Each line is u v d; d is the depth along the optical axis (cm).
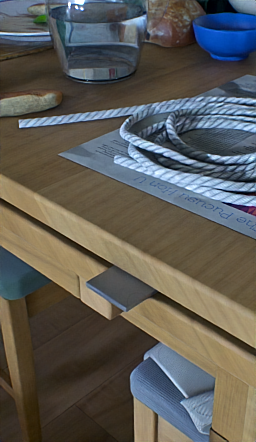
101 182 47.0
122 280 39.9
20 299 88.1
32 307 91.5
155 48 80.5
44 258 51.3
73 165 49.7
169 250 38.7
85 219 42.2
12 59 76.8
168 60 75.5
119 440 116.4
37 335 142.6
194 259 37.7
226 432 45.5
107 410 122.8
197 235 40.2
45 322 146.6
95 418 121.1
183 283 36.4
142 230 40.8
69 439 116.7
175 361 69.7
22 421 101.3
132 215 42.5
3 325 90.8
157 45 81.8
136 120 57.0
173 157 47.9
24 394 96.8
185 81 68.3
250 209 42.9
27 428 101.1
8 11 94.1
